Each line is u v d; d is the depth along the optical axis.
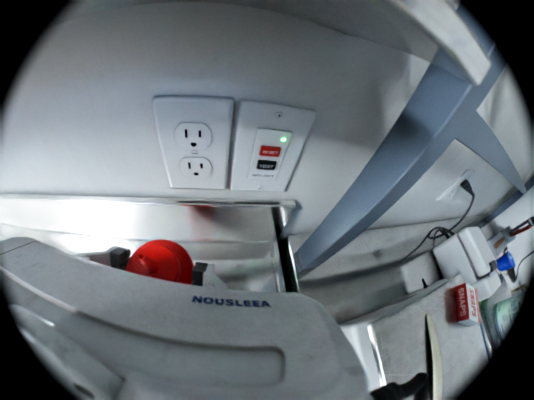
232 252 0.296
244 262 0.289
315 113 0.150
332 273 0.303
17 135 0.090
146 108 0.126
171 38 0.089
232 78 0.122
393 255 0.352
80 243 0.229
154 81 0.110
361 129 0.173
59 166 0.142
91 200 0.181
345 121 0.164
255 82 0.127
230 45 0.101
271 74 0.123
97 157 0.150
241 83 0.126
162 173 0.187
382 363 0.133
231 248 0.300
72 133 0.119
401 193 0.142
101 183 0.180
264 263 0.295
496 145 0.102
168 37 0.087
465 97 0.064
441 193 0.325
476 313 0.151
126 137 0.142
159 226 0.245
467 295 0.173
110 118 0.123
